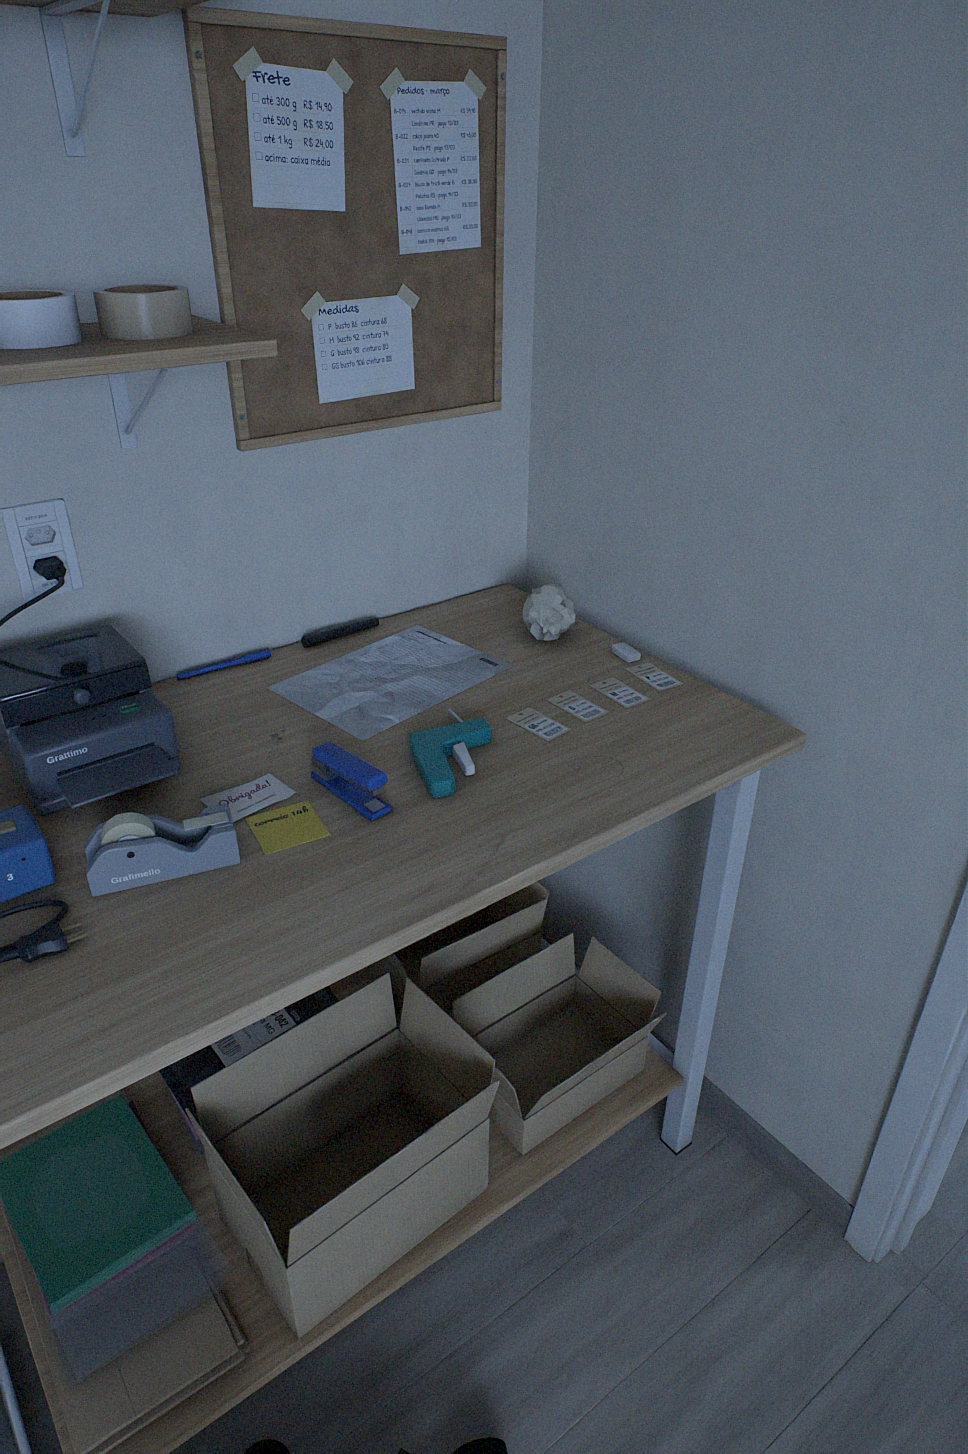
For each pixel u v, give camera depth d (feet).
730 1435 4.328
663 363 4.340
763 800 4.663
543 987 5.379
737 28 3.568
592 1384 4.505
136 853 3.133
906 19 3.093
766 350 3.886
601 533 5.025
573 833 3.477
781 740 4.054
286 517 4.565
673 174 3.990
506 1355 4.612
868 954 4.420
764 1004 5.112
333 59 3.796
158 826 3.273
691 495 4.444
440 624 5.052
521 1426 4.352
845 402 3.674
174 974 2.857
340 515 4.740
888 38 3.154
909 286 3.344
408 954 5.970
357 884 3.221
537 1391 4.477
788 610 4.193
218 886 3.207
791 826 4.566
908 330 3.394
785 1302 4.837
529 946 5.693
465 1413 4.396
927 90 3.107
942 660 3.673
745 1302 4.835
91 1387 3.787
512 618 5.126
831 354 3.660
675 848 5.319
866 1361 4.600
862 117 3.299
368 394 4.504
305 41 3.711
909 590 3.696
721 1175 5.444
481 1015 5.121
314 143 3.886
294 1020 5.025
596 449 4.863
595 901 6.133
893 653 3.836
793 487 3.980
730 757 3.934
